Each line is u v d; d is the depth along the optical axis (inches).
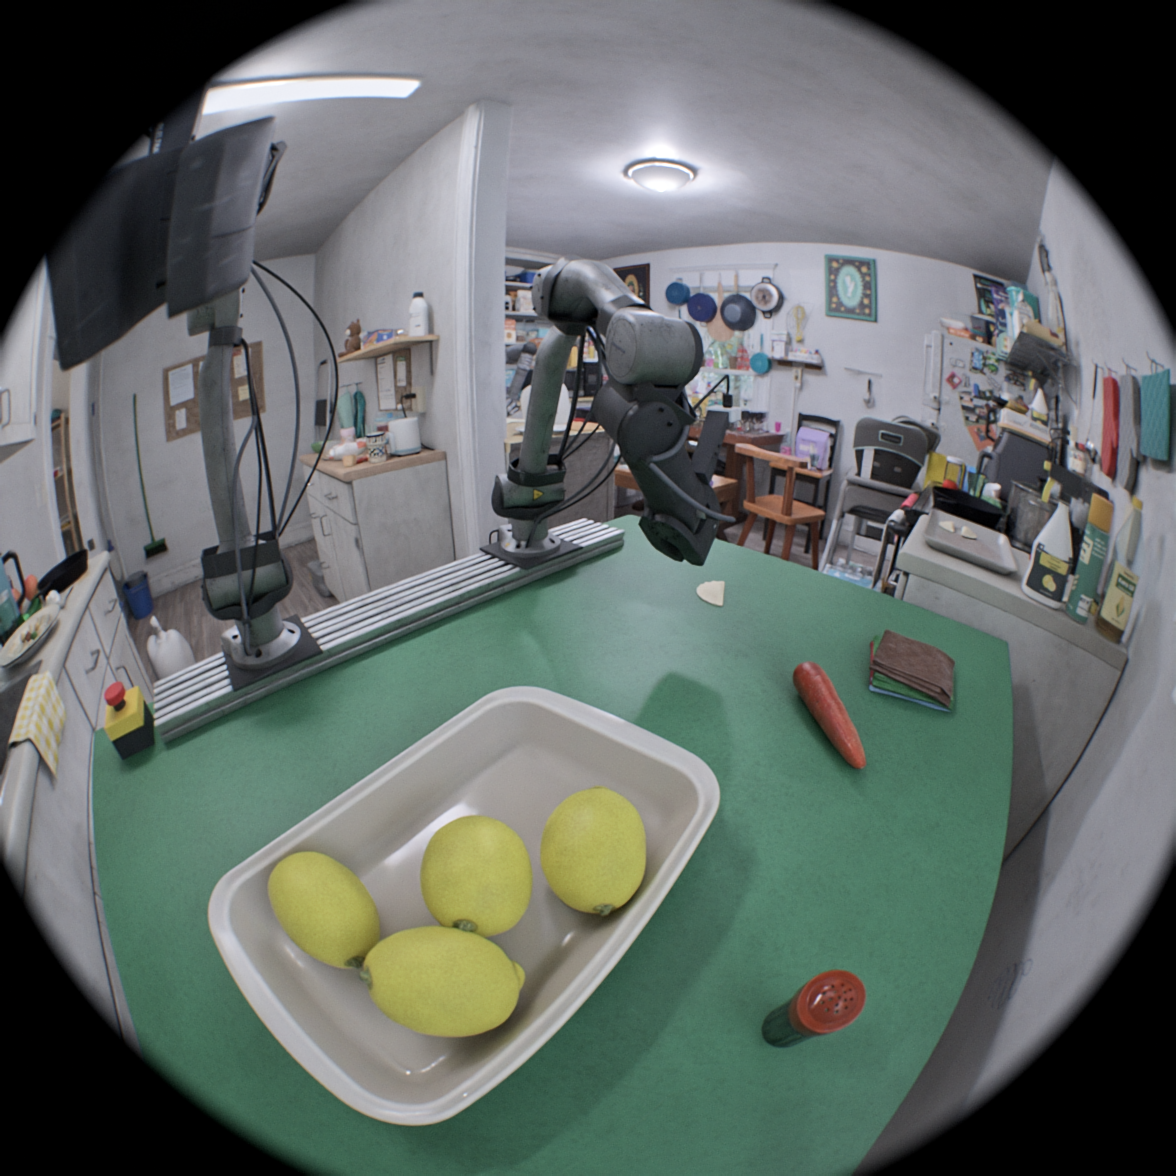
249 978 6.00
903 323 95.52
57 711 12.84
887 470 75.62
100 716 21.82
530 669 22.38
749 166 59.54
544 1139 4.58
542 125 49.15
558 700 17.05
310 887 8.20
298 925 7.40
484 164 45.00
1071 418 37.21
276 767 15.42
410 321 61.64
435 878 9.37
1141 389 9.89
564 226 113.27
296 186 50.30
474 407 62.59
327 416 108.90
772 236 105.46
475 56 23.27
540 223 109.47
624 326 14.01
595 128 50.84
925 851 11.73
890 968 8.14
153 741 14.68
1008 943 14.60
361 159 49.04
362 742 17.36
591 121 48.06
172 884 8.88
